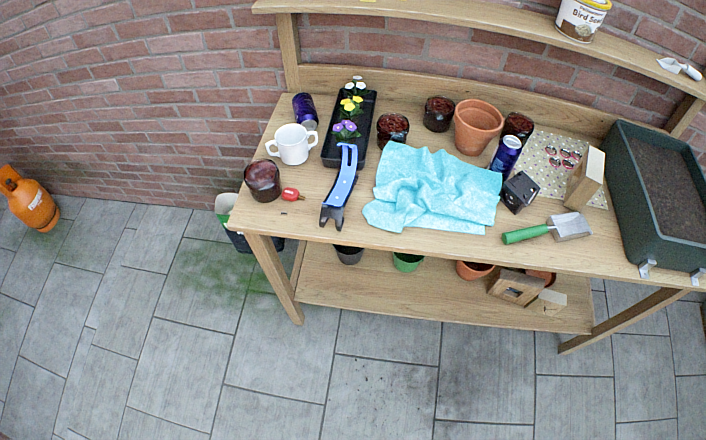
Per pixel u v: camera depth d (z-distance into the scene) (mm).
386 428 1328
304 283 1332
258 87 1089
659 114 845
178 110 1212
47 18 807
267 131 931
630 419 1264
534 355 1454
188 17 856
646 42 667
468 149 854
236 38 921
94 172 1659
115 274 1667
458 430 1314
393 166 859
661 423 1230
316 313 1573
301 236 774
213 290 1627
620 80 800
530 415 1323
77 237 1785
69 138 1409
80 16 823
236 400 1382
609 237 760
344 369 1451
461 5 680
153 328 1530
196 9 835
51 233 1805
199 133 1316
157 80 1083
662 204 707
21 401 1296
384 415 1354
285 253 1719
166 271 1675
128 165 1566
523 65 857
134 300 1597
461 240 759
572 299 1278
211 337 1516
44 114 1258
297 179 845
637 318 962
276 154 853
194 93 1133
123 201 1911
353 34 879
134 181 1695
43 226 1764
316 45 924
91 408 1322
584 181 708
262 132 1277
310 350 1491
